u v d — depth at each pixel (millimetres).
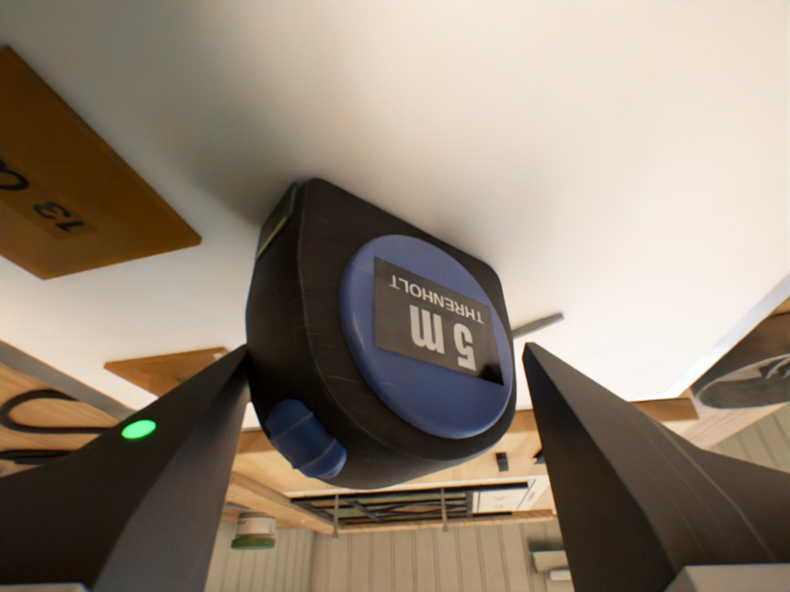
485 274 134
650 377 228
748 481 63
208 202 115
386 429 82
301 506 517
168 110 93
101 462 66
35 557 52
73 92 89
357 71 87
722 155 108
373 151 103
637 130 101
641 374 224
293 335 85
